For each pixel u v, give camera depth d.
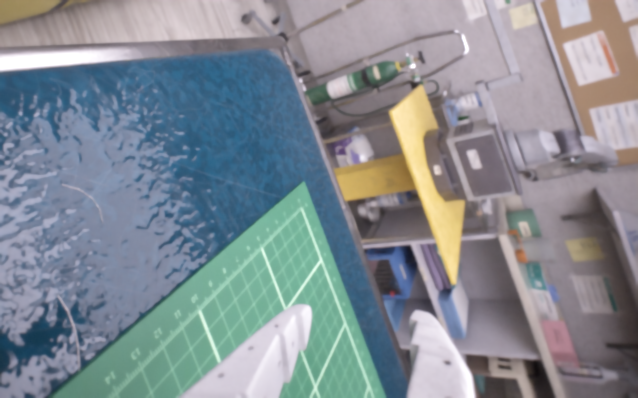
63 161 0.127
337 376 0.217
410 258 1.919
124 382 0.120
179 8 1.505
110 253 0.131
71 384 0.108
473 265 1.953
